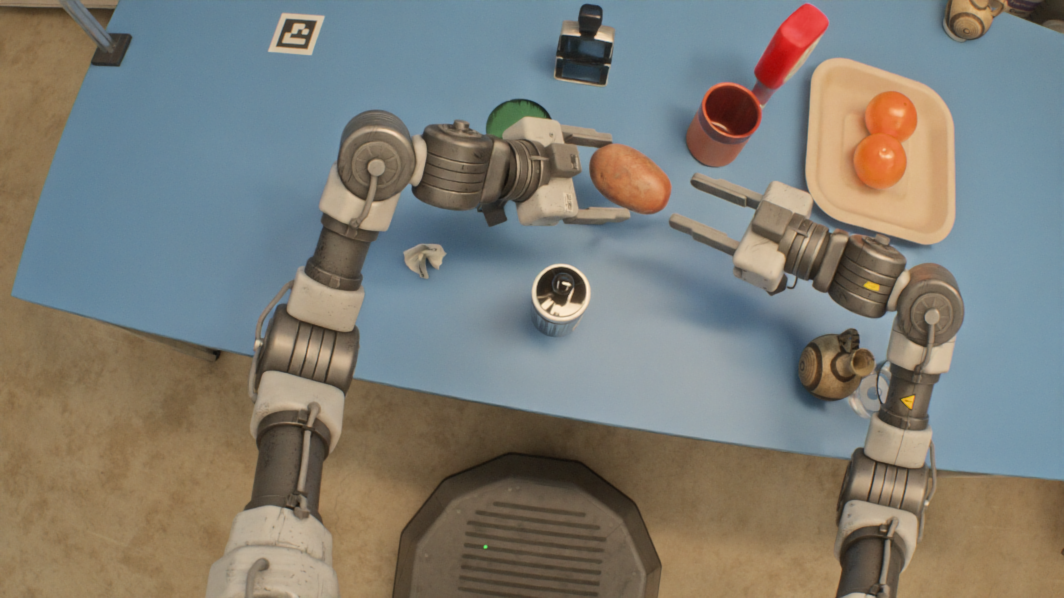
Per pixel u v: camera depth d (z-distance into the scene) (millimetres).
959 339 887
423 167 647
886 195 933
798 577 1496
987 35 1016
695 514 1534
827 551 1510
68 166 935
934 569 1493
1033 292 905
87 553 1477
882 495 661
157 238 909
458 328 884
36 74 1802
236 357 1607
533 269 903
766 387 870
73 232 910
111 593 1456
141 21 997
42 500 1504
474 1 1001
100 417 1563
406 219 918
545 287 775
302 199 923
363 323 884
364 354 875
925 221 921
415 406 1587
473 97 961
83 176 931
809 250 687
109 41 957
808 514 1532
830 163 944
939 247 919
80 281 892
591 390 868
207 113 955
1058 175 954
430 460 1558
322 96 961
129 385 1584
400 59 976
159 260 901
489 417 1583
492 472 1340
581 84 968
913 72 989
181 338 876
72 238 908
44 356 1595
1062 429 854
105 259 901
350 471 1549
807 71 982
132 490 1522
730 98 888
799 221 698
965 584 1481
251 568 438
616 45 985
